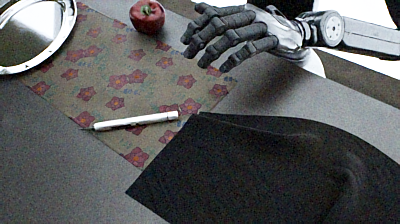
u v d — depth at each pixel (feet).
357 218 1.845
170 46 2.829
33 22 3.178
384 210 1.865
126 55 2.802
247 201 1.957
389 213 1.853
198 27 2.079
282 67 2.593
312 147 2.120
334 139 2.165
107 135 2.318
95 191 2.074
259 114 2.337
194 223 1.902
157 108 2.430
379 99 5.653
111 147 2.255
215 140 2.225
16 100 2.593
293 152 2.101
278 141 2.113
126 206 1.999
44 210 2.023
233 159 2.132
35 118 2.469
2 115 2.511
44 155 2.265
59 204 2.040
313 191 1.963
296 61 4.844
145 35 2.942
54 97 2.573
